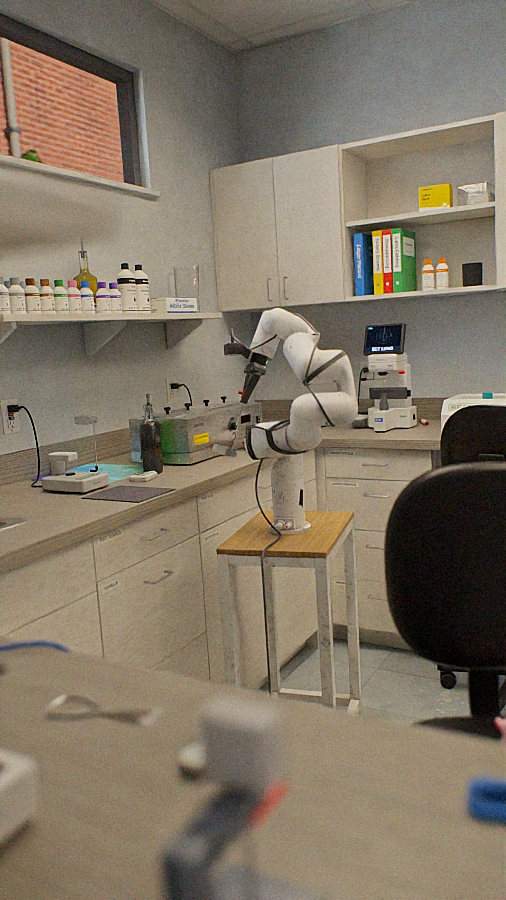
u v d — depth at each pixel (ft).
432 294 10.069
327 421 6.041
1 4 7.754
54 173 8.395
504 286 9.433
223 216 11.279
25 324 7.968
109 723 2.773
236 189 11.098
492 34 10.004
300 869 1.956
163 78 10.247
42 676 3.207
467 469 4.353
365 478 9.716
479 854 1.970
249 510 8.406
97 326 8.796
